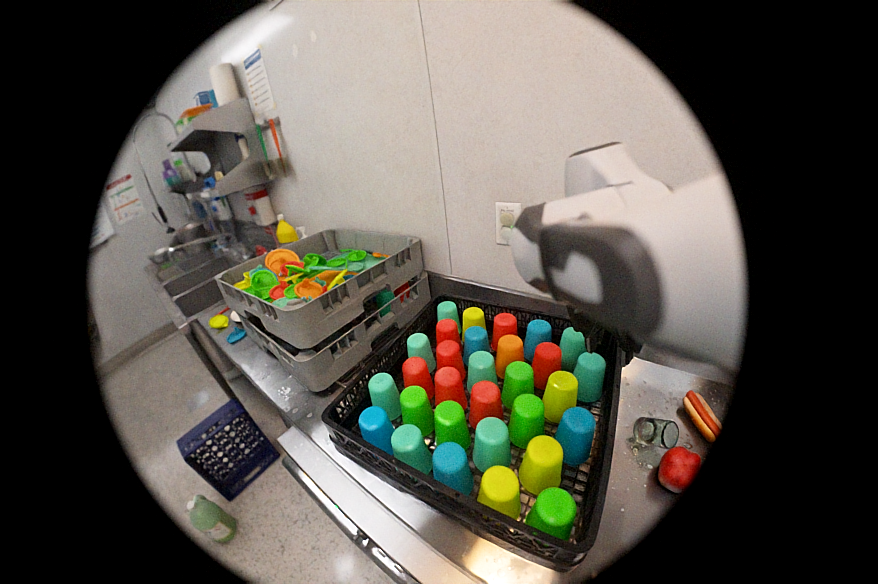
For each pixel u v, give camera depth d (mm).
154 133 2371
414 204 898
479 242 816
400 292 946
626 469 454
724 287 89
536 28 476
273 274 853
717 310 94
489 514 361
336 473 610
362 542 533
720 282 91
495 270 829
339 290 706
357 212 1095
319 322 667
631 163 284
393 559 456
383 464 502
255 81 1086
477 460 500
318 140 1030
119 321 2504
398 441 483
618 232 135
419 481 455
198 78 1406
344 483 588
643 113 445
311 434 631
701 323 104
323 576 1034
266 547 1146
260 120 1206
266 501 1346
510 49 526
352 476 536
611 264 137
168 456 1614
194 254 2189
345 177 1039
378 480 523
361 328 775
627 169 278
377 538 487
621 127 481
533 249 264
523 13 472
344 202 1115
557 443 432
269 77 1023
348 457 560
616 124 484
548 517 346
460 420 505
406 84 708
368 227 1098
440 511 460
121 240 2389
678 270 109
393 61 694
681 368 594
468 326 765
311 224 1357
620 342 435
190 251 2170
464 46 575
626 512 394
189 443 1204
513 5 472
